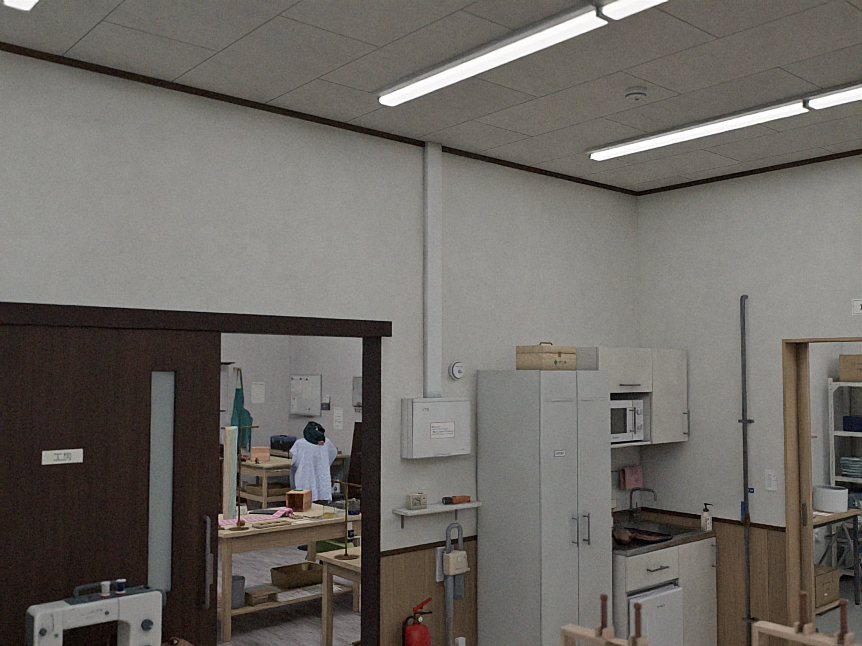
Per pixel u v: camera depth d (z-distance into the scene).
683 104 3.957
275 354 12.265
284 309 3.995
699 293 5.490
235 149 3.859
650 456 5.729
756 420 5.161
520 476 4.495
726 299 5.342
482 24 3.048
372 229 4.356
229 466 5.875
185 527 3.580
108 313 3.390
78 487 3.299
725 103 3.941
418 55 3.348
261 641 5.769
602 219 5.617
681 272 5.597
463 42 3.215
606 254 5.631
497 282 4.942
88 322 3.338
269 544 6.001
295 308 4.035
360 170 4.320
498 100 3.902
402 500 4.415
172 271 3.639
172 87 3.659
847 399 7.867
